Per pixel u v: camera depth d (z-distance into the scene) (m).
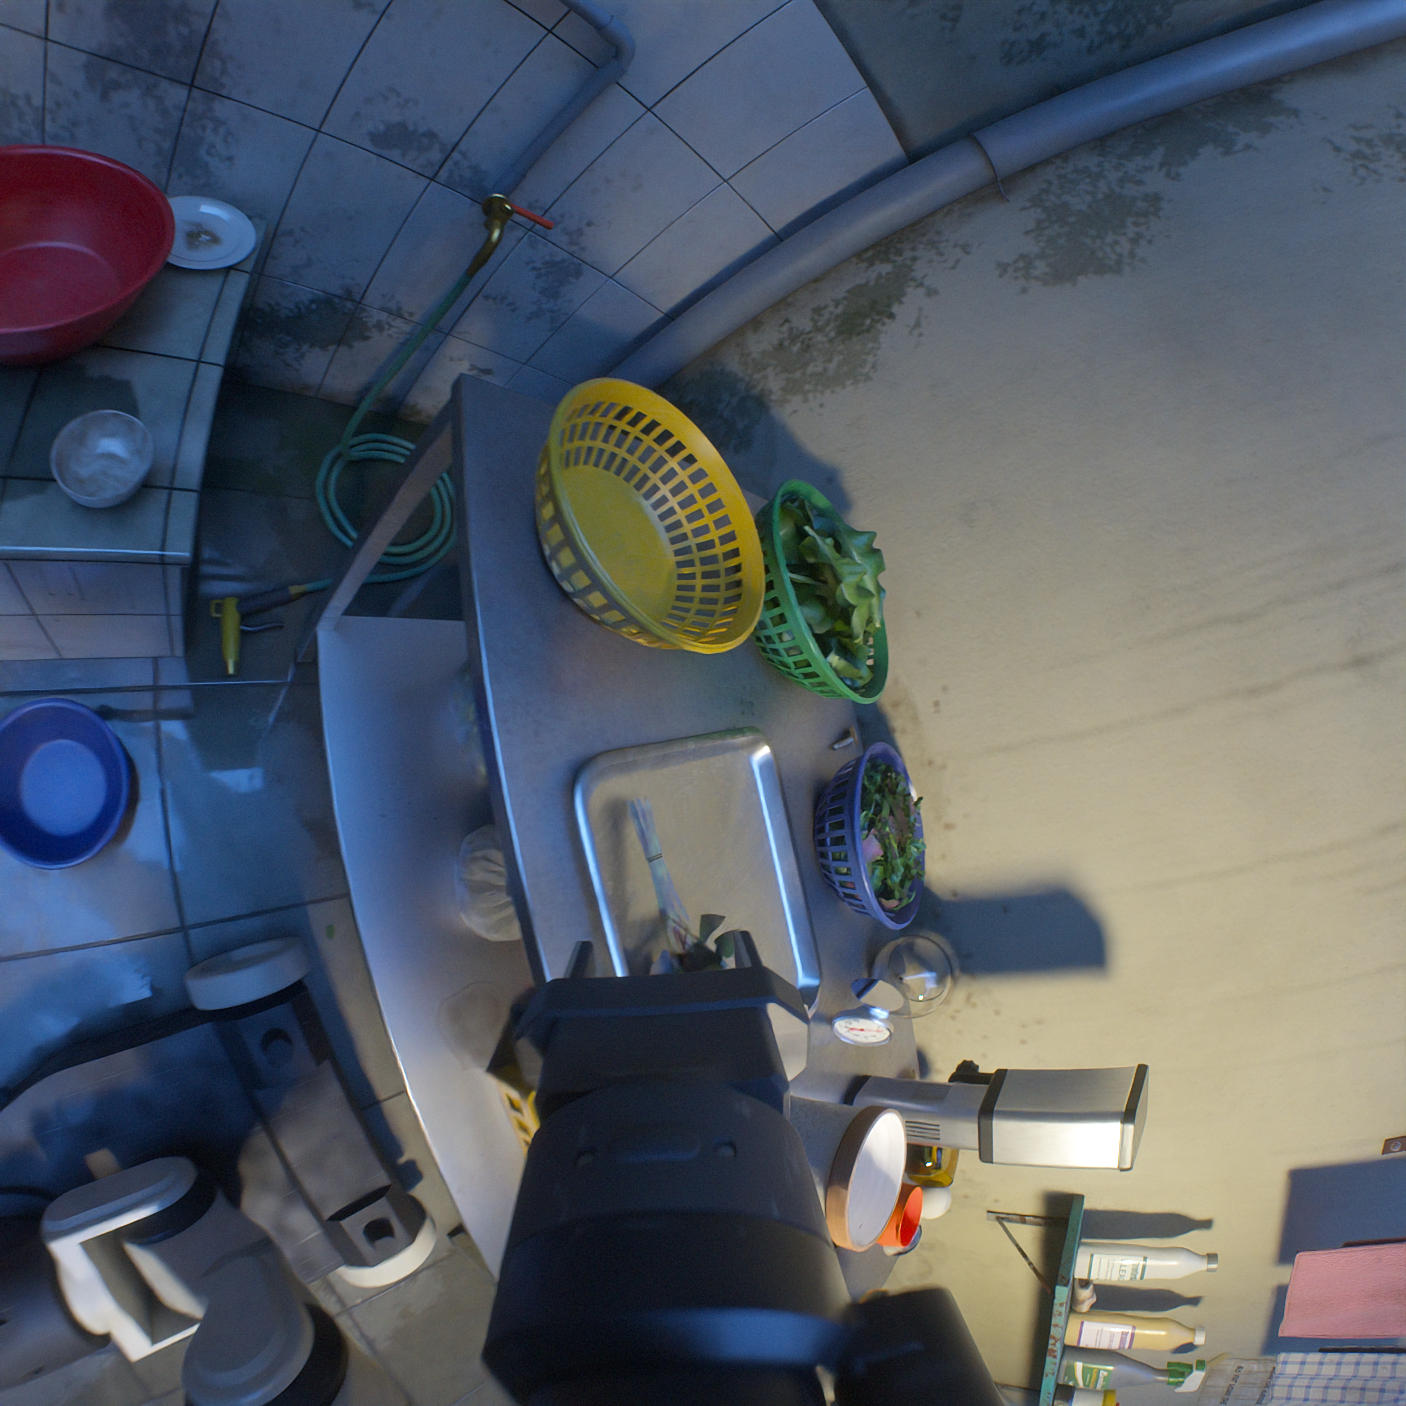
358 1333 0.476
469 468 0.363
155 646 0.594
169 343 0.394
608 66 0.426
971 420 0.682
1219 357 0.445
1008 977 0.677
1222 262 0.405
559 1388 0.051
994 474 0.671
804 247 0.726
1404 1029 0.284
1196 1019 0.496
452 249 0.701
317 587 0.869
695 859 0.457
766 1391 0.051
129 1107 0.341
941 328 0.690
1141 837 0.568
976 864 0.714
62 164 0.183
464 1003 0.751
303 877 0.760
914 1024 0.769
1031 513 0.644
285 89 0.315
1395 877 0.330
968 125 0.566
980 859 0.711
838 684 0.553
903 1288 0.738
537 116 0.502
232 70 0.252
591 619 0.431
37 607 0.365
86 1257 0.163
